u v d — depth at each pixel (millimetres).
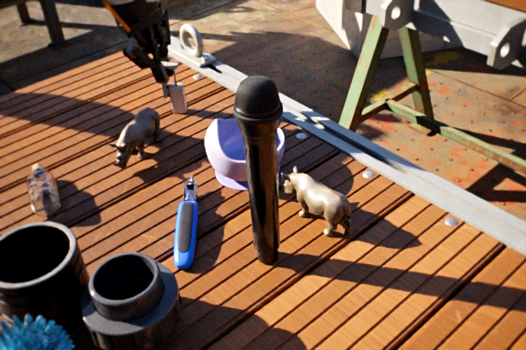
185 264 727
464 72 2345
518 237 756
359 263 732
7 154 954
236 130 911
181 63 1191
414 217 798
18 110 1062
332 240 766
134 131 896
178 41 1264
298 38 2659
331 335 651
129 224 808
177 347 644
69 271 635
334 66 2429
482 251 740
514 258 729
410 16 1197
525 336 638
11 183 893
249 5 2986
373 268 725
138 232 793
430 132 2006
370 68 1630
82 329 669
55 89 1120
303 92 2270
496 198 1734
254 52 2562
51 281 614
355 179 865
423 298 685
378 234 772
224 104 1050
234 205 830
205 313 680
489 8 1078
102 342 609
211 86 1104
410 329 654
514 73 2322
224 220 810
